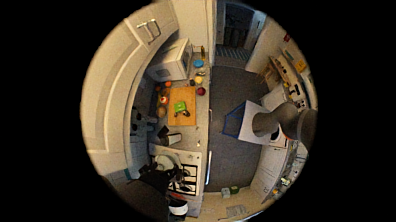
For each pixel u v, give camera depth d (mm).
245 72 1671
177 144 570
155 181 86
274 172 439
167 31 264
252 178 1012
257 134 503
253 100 1486
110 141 84
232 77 1659
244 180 1045
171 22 242
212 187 1108
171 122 591
